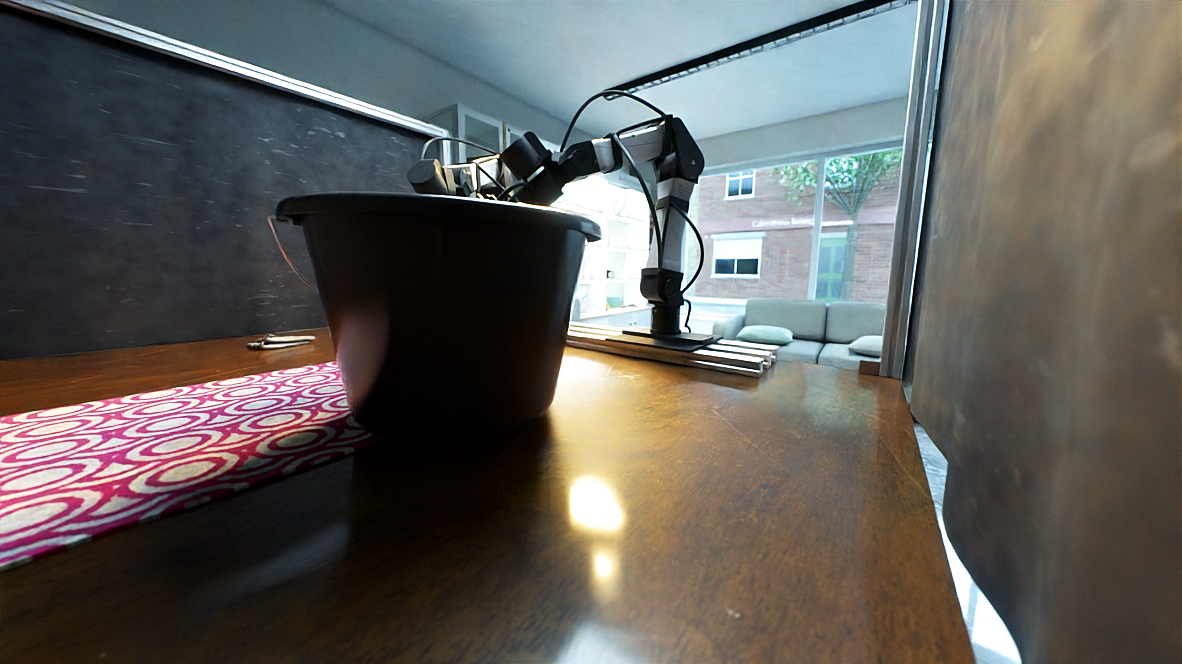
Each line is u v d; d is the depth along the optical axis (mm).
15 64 722
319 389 559
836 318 3145
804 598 211
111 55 813
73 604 204
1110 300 120
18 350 751
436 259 312
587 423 450
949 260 406
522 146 627
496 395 369
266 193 1034
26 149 739
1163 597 96
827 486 321
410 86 2347
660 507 291
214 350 838
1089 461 122
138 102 847
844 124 3198
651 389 581
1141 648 100
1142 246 109
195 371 667
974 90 378
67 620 195
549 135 3364
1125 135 125
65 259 785
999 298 220
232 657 177
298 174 1088
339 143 1161
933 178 584
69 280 790
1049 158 187
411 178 689
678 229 791
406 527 267
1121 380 112
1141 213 110
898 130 2993
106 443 384
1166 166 103
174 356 779
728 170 3926
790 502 298
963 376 261
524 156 630
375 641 185
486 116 2374
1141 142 114
